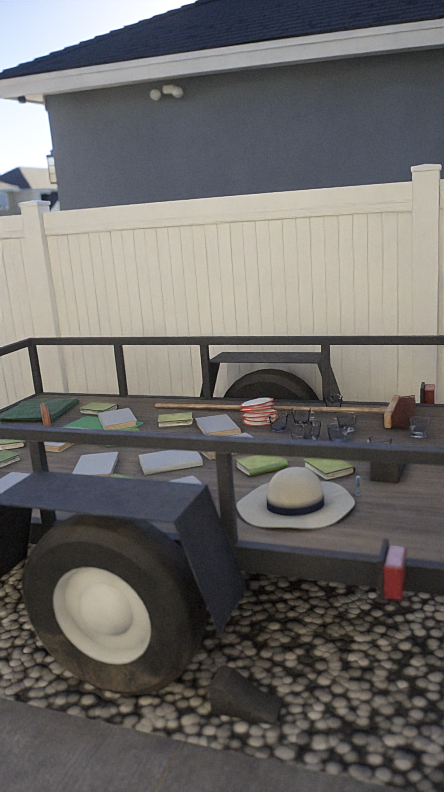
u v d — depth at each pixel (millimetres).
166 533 2031
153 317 3886
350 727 1821
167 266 3756
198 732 1845
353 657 2107
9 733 1888
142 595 1840
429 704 1881
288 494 2076
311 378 3652
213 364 3593
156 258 3765
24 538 2161
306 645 2184
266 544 1919
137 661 1922
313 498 2091
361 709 1884
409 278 3317
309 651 2153
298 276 3515
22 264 4090
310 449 1751
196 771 1712
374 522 2009
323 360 3206
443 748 1722
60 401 3497
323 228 3393
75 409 3486
